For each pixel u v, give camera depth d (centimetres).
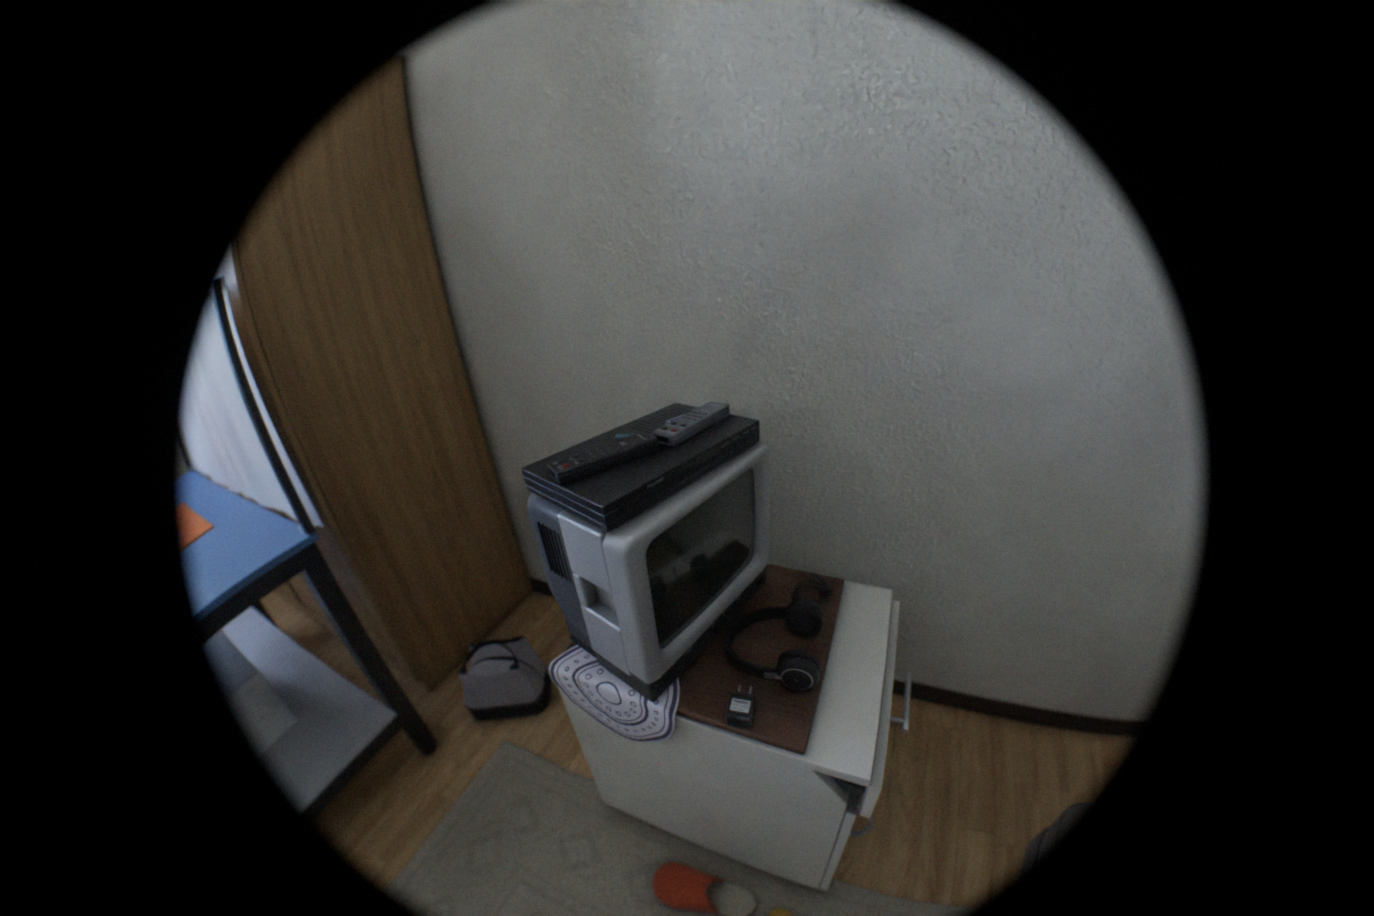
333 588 97.5
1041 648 110.7
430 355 134.2
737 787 78.6
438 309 134.1
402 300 122.6
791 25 72.1
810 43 72.7
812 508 120.0
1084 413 83.2
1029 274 76.9
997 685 121.8
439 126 109.9
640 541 59.6
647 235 103.5
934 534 109.2
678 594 72.1
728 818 86.8
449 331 139.1
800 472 116.5
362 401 116.6
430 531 142.8
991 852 92.2
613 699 78.8
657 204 99.1
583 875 98.0
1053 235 72.1
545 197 108.7
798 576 100.4
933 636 123.2
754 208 91.6
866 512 114.1
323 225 97.9
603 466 66.8
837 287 92.6
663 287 108.0
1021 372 85.2
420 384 132.6
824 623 87.8
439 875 96.0
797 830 78.4
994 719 124.7
